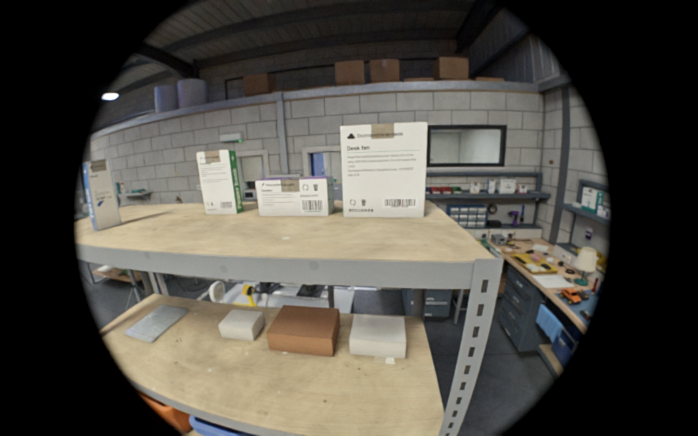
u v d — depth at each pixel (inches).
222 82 243.90
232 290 88.99
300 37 212.92
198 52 218.51
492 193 105.21
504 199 111.35
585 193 68.28
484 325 12.21
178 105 155.00
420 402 19.83
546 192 102.68
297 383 22.55
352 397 20.86
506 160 108.28
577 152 79.88
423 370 23.37
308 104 115.55
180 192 139.66
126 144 137.36
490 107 103.34
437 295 101.59
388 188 19.97
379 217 20.68
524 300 78.57
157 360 24.34
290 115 118.22
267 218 21.99
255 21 178.64
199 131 127.56
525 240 104.82
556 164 94.38
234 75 240.17
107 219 20.48
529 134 103.33
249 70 236.69
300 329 26.80
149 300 36.89
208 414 18.83
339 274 12.78
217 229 18.97
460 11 167.05
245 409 19.51
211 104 122.46
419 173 19.20
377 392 21.26
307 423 18.40
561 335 72.38
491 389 69.39
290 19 174.94
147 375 21.84
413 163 19.08
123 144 137.74
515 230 108.11
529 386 66.63
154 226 20.76
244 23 180.13
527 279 77.01
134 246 15.34
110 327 28.69
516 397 63.95
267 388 21.91
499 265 11.24
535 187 109.02
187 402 19.50
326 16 171.33
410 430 17.31
